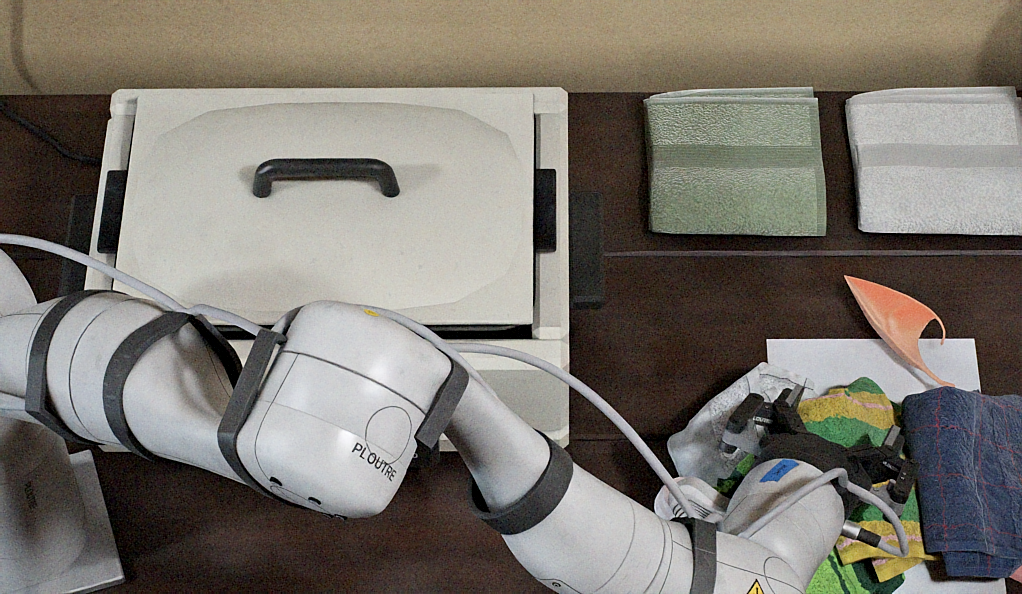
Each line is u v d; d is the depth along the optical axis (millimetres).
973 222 2036
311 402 1308
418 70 2174
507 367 1827
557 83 2186
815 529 1603
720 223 2041
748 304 2019
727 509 1644
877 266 2040
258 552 1886
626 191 2093
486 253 1853
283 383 1321
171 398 1396
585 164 2111
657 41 2141
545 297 1859
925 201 2040
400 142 1912
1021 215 2033
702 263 2045
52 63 2171
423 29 2131
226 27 2132
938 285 2027
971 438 1854
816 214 2037
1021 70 2167
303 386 1312
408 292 1834
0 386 1527
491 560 1878
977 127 2098
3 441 1710
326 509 1325
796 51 2149
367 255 1847
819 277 2034
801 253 2052
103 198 1924
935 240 2055
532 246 1867
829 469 1660
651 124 2113
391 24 2127
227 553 1886
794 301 2020
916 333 1979
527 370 1828
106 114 2155
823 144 2120
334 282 1836
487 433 1381
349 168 1852
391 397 1316
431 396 1340
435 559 1879
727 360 1986
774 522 1576
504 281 1846
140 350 1423
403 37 2140
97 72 2180
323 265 1843
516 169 1909
